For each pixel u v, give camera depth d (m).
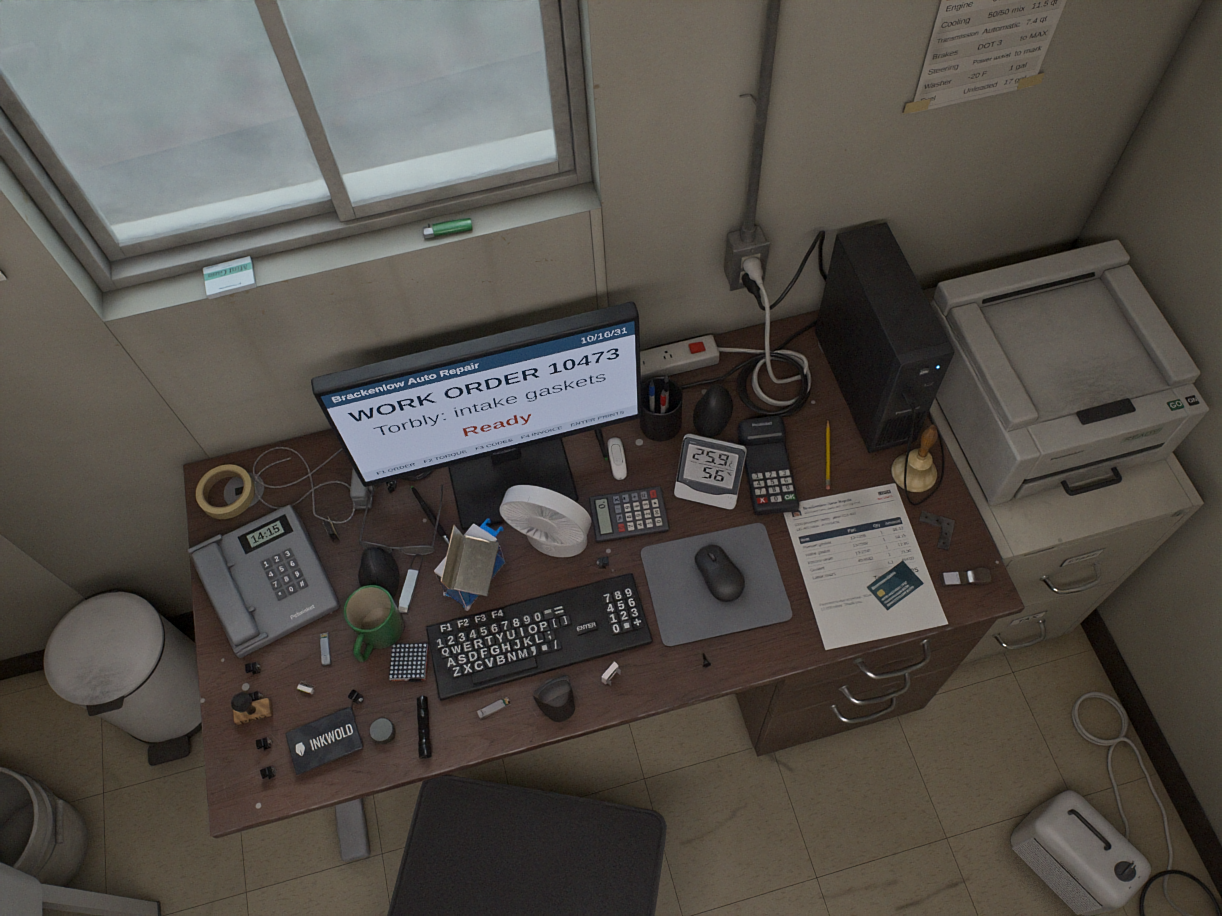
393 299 1.729
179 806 2.364
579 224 1.695
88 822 2.353
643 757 2.386
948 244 2.026
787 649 1.748
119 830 2.342
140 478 1.970
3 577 2.138
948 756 2.364
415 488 1.912
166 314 1.617
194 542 1.882
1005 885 2.227
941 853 2.263
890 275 1.753
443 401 1.648
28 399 1.697
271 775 1.671
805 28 1.471
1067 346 1.824
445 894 1.816
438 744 1.689
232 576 1.787
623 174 1.624
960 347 1.846
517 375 1.641
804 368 1.979
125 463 1.917
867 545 1.836
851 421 1.962
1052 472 1.818
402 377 1.565
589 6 1.345
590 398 1.756
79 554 2.141
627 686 1.726
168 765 2.411
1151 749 2.329
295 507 1.910
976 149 1.801
